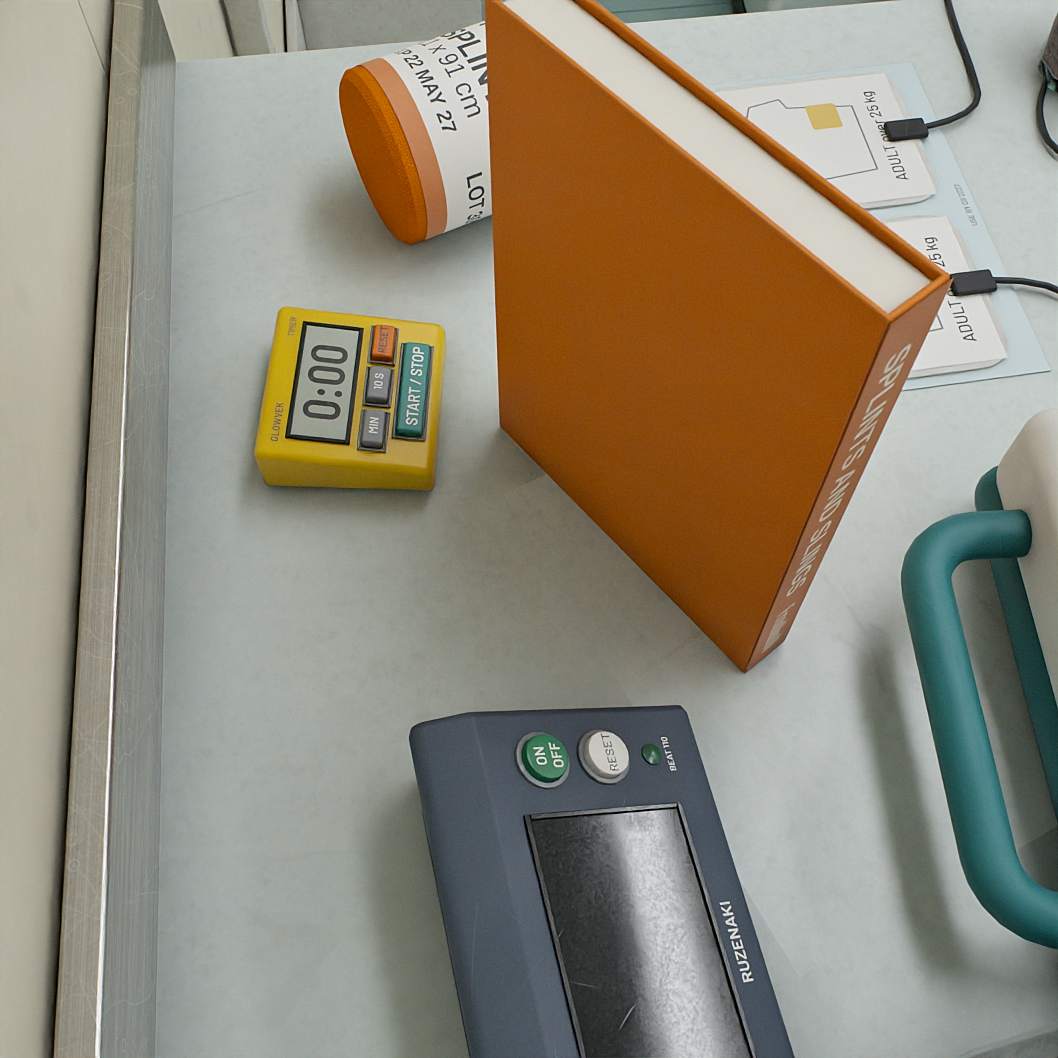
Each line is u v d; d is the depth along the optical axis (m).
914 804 0.445
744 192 0.304
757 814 0.443
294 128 0.612
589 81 0.320
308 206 0.587
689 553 0.444
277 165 0.600
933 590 0.430
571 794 0.398
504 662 0.472
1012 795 0.446
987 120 0.613
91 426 0.454
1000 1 0.656
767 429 0.351
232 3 0.936
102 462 0.446
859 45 0.640
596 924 0.376
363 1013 0.411
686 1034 0.370
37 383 0.414
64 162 0.474
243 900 0.429
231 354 0.544
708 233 0.317
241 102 0.621
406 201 0.523
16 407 0.391
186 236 0.578
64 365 0.446
